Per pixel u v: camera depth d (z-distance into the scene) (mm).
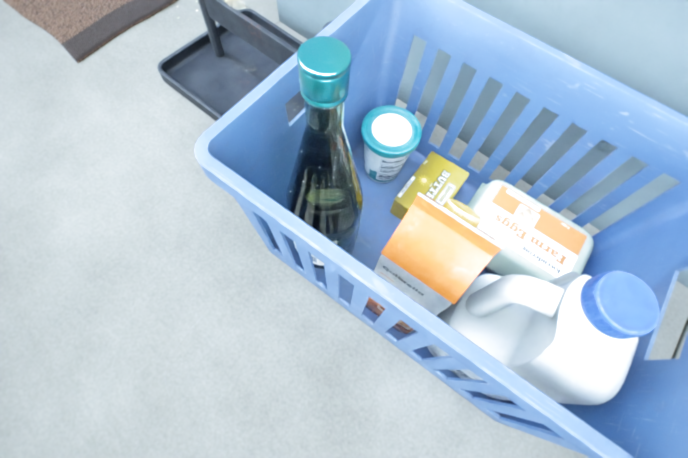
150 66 590
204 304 447
